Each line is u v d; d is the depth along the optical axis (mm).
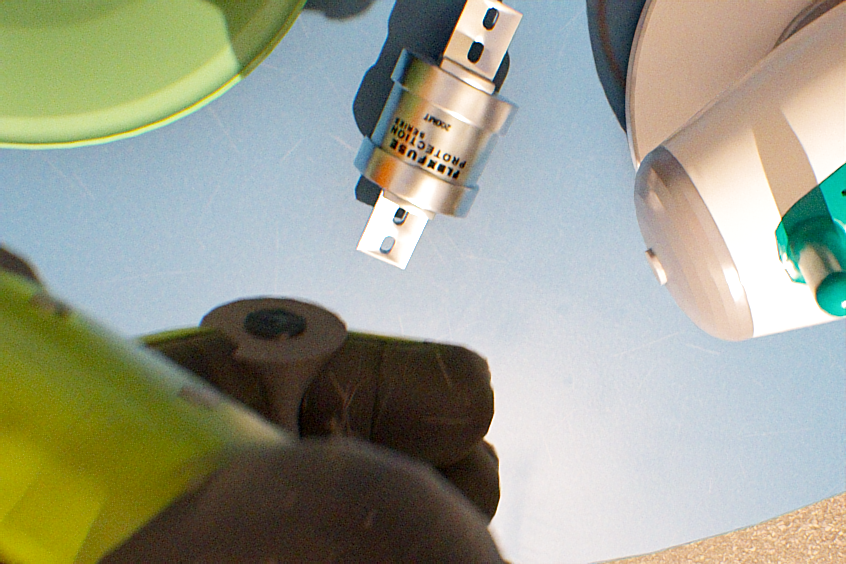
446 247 222
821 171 150
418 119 183
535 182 220
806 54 157
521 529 262
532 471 254
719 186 155
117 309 212
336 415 83
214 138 200
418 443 85
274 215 210
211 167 203
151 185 202
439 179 187
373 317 225
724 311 163
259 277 215
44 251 203
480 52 204
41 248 202
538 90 211
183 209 205
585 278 233
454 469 97
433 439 85
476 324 232
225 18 176
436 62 192
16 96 174
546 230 225
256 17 175
